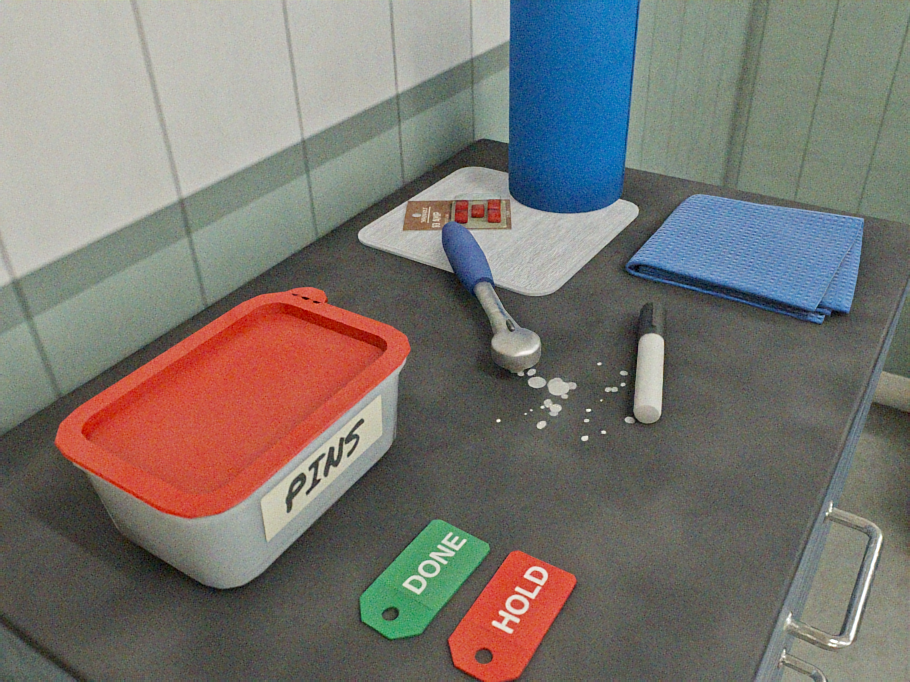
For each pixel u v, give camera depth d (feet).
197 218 2.056
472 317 2.059
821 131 5.858
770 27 5.705
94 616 1.354
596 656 1.264
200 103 1.962
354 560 1.433
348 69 2.370
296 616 1.341
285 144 2.242
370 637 1.304
